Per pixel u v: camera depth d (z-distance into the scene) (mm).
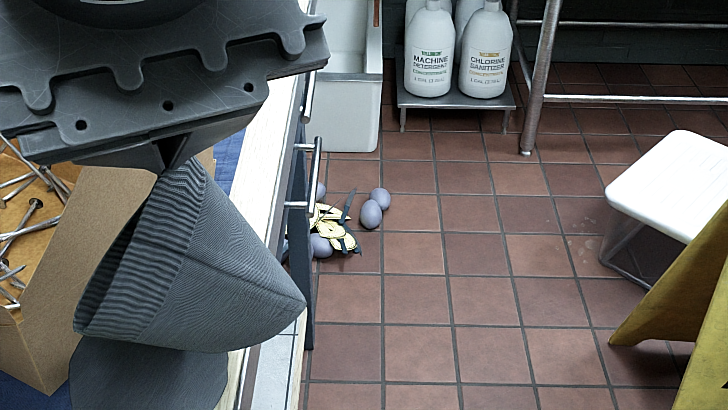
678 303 1379
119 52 160
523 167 2068
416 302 1643
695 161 1711
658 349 1546
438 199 1946
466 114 2291
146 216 247
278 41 175
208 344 290
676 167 1695
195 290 270
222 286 276
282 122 590
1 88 154
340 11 2409
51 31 156
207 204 268
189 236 263
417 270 1726
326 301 1641
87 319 254
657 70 2545
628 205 1576
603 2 2436
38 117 159
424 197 1950
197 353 397
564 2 2437
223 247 275
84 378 376
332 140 2079
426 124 2240
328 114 2018
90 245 345
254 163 544
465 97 2157
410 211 1901
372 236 1821
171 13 159
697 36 2513
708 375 1170
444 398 1438
